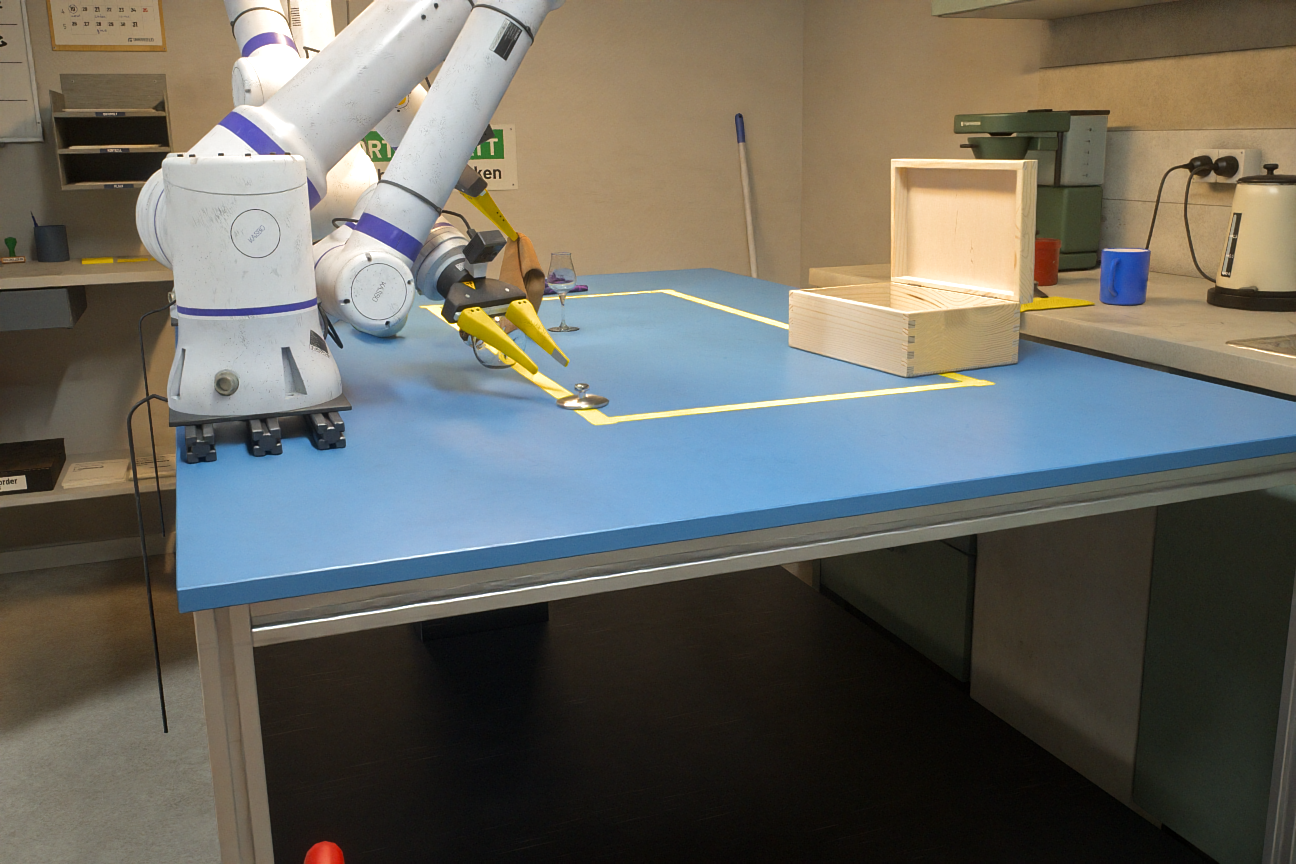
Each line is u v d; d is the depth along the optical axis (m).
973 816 1.743
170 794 2.279
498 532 1.044
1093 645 2.019
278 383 1.358
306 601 0.974
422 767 1.905
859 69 3.678
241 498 1.157
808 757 1.915
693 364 1.795
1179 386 1.584
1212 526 1.737
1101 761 2.028
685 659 2.282
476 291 1.596
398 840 1.708
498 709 2.095
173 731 2.524
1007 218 1.758
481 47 1.518
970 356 1.707
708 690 2.153
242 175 1.313
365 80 1.568
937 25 3.274
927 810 1.760
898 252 1.970
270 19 1.901
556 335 2.080
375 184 1.657
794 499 1.124
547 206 3.815
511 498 1.142
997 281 1.796
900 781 1.840
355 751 1.959
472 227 3.746
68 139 3.282
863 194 3.726
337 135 1.568
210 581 0.939
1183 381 1.615
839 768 1.881
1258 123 2.306
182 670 2.815
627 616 2.491
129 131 3.353
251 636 0.965
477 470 1.241
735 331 2.090
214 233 1.321
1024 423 1.399
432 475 1.225
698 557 1.108
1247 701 1.707
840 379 1.667
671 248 3.991
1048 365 1.740
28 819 2.203
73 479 3.146
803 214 4.112
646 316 2.282
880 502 1.145
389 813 1.777
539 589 1.046
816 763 1.897
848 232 3.836
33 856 2.088
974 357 1.711
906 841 1.684
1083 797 1.787
